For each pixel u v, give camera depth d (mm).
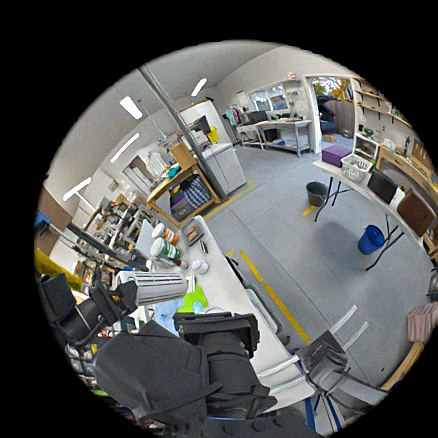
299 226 1320
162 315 502
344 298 800
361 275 808
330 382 85
